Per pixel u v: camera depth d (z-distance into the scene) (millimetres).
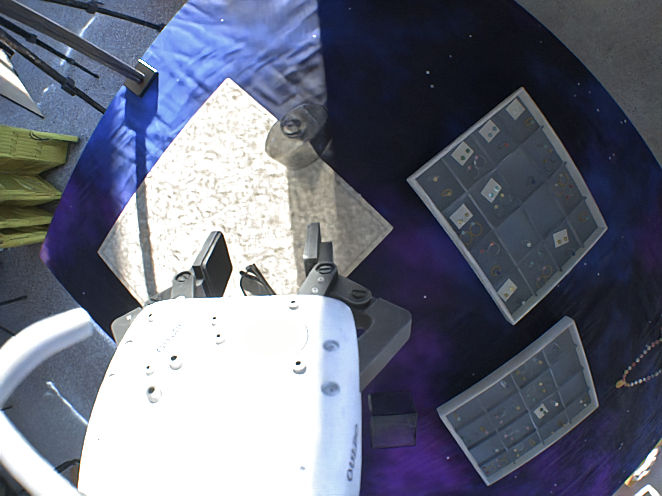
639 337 548
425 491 612
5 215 1156
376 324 140
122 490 63
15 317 1602
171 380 99
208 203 559
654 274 530
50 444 1728
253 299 139
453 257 553
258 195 554
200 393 94
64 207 581
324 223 553
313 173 546
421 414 588
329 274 160
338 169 547
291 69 532
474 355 570
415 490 612
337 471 76
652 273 531
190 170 555
